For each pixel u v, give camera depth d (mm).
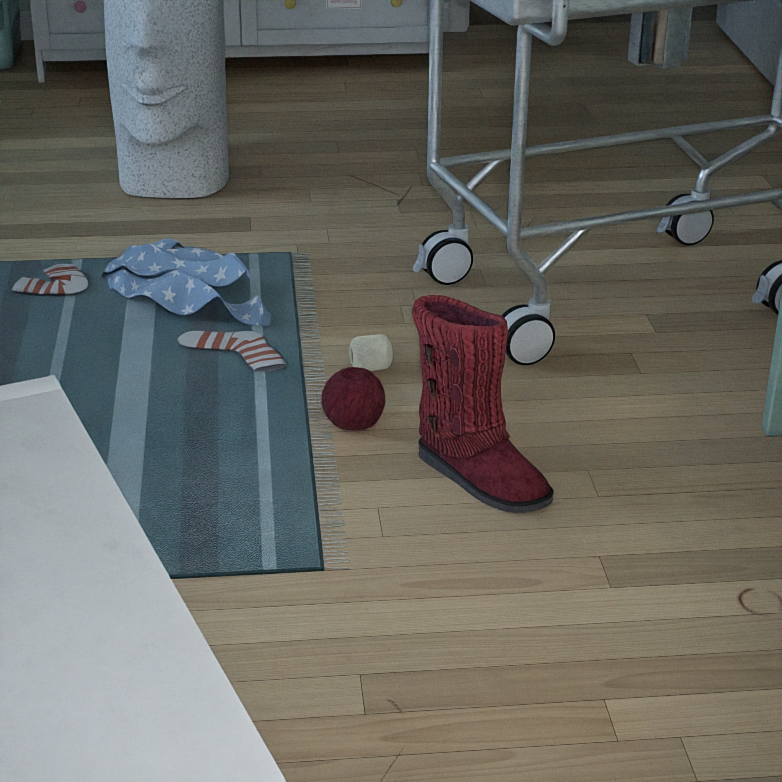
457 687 2090
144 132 3442
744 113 4218
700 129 3299
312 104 4251
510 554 2366
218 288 3187
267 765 880
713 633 2199
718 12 4940
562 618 2226
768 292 3069
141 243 3400
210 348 2941
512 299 3165
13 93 4311
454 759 1966
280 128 4075
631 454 2630
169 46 3370
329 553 2364
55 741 896
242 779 870
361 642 2173
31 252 3351
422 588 2287
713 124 3310
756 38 4544
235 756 886
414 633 2193
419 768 1951
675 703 2065
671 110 4234
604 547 2385
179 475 2548
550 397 2803
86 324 3035
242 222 3510
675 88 4406
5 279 3216
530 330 2865
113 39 3428
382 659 2141
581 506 2486
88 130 4047
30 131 4036
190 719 914
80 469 1159
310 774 1940
